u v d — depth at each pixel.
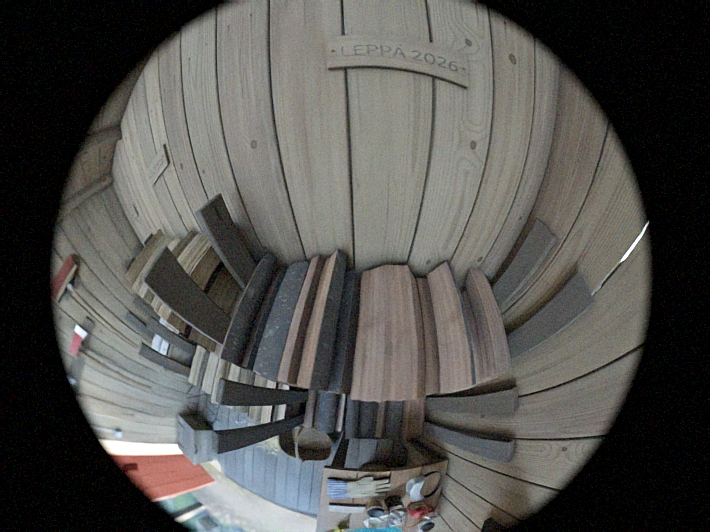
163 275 0.122
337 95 0.134
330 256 0.425
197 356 0.593
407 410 0.649
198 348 0.624
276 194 0.292
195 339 0.225
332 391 0.243
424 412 0.624
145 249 0.241
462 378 0.196
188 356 0.549
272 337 0.290
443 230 0.320
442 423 0.445
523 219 0.224
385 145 0.205
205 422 0.649
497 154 0.146
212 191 0.267
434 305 0.340
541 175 0.112
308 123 0.177
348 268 0.455
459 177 0.218
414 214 0.304
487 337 0.266
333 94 0.132
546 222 0.146
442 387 0.220
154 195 0.203
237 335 0.261
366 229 0.349
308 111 0.158
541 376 0.105
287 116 0.161
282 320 0.314
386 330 0.286
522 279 0.239
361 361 0.270
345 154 0.226
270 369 0.244
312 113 0.162
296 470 0.552
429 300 0.374
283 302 0.346
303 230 0.366
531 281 0.219
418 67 0.062
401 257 0.401
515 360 0.221
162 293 0.119
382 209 0.307
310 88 0.119
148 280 0.090
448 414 0.440
